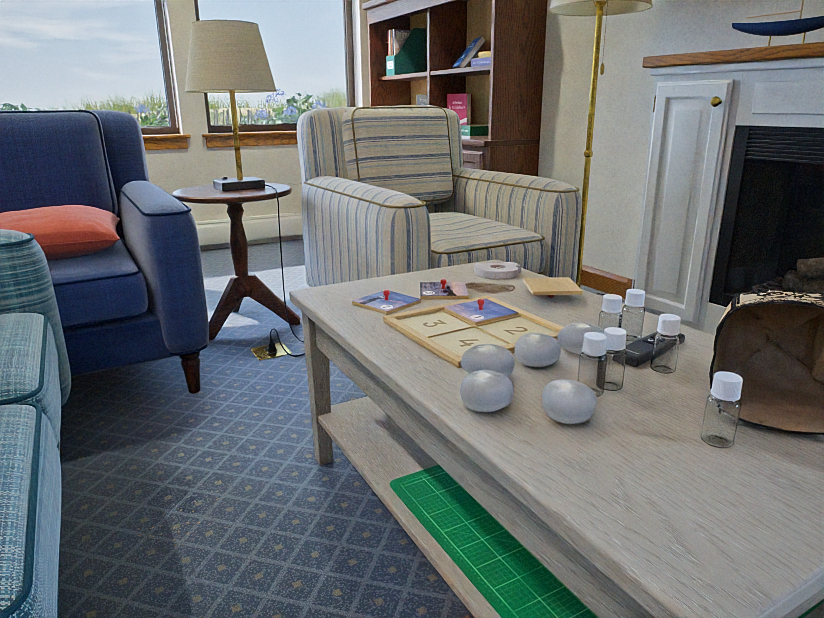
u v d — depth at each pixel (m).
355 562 1.154
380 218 1.754
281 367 2.037
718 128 1.830
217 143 3.613
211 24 1.996
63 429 1.643
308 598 1.069
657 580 0.518
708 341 1.050
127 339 1.681
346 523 1.265
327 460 1.476
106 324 1.653
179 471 1.450
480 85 3.404
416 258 1.763
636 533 0.576
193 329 1.739
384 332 1.104
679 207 1.999
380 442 1.308
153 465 1.475
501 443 0.735
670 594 0.502
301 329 2.389
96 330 1.634
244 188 2.251
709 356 0.986
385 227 1.738
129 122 2.159
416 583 1.102
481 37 3.221
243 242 2.320
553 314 1.194
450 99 3.430
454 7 3.350
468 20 3.400
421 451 1.273
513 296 1.310
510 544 0.994
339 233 2.043
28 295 1.315
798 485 0.646
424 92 3.934
